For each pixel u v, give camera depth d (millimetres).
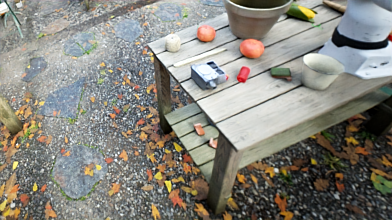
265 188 1176
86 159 1533
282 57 898
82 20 3112
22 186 1503
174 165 1365
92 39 2668
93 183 1401
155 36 2424
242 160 1095
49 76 2339
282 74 809
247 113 755
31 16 3643
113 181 1383
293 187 1151
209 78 821
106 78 2100
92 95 1984
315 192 1113
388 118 1155
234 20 990
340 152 1212
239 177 1234
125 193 1320
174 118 1358
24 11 3887
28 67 2540
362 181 1106
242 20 949
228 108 786
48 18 3438
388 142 1193
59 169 1525
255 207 1125
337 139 1268
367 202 1041
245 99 796
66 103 1976
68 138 1700
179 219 1165
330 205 1067
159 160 1414
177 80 942
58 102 2010
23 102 2131
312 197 1105
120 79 2047
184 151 1423
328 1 1051
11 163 1658
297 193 1131
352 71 767
